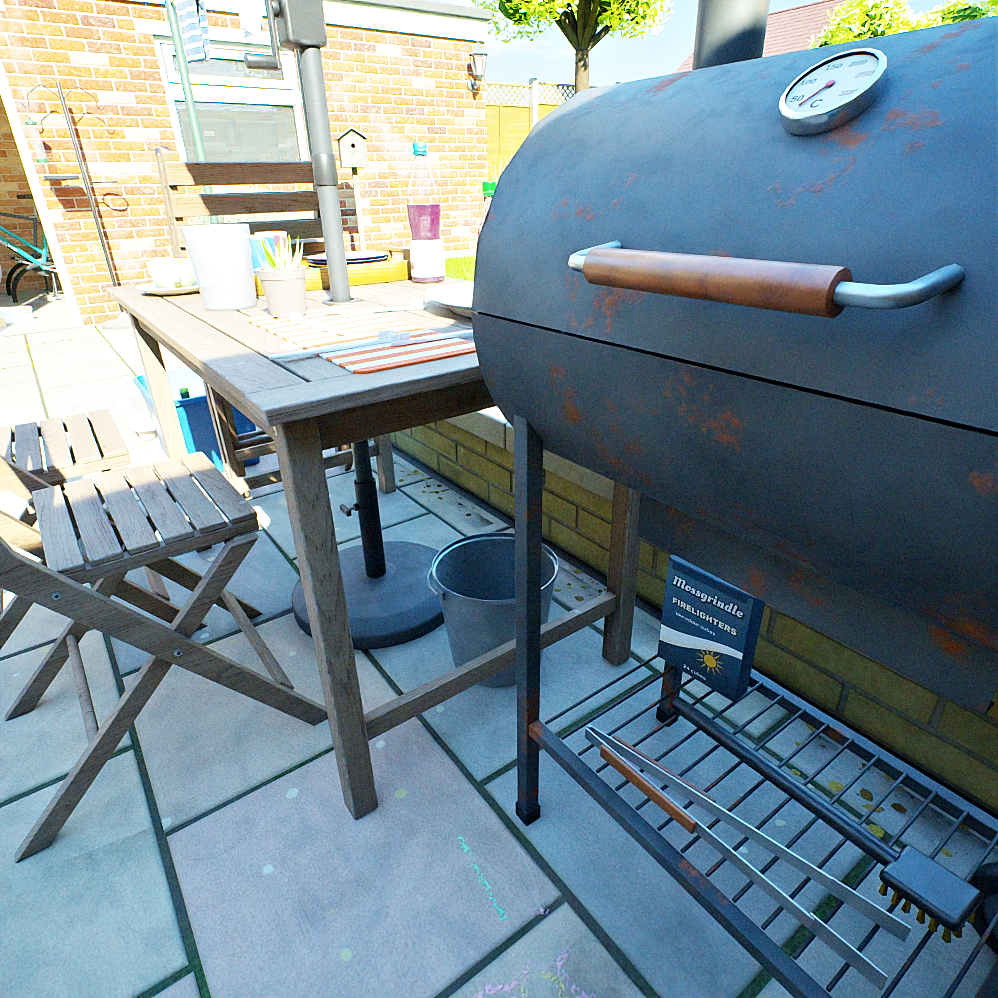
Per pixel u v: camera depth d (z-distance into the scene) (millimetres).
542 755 1133
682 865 720
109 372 3643
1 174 6436
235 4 4744
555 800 1050
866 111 387
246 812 1044
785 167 407
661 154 491
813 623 607
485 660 1096
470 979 819
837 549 446
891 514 386
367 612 1432
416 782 1089
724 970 819
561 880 934
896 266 349
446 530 1881
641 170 497
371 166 5771
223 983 821
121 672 1360
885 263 354
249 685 1087
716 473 493
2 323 4972
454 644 1279
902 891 648
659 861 739
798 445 415
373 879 939
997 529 339
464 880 934
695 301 451
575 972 821
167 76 4719
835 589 578
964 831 984
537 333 594
